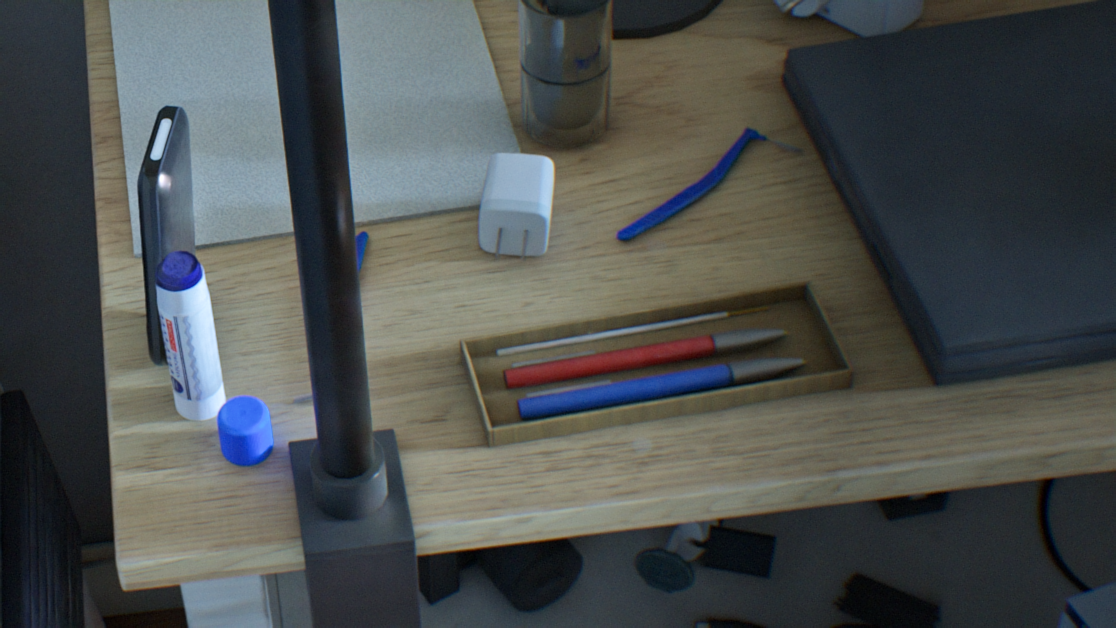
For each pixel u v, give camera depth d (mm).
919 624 1491
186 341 980
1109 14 1102
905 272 988
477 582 1579
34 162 1529
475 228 1089
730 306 1018
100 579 1834
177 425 1017
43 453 1570
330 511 952
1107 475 1573
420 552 964
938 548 1546
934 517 1566
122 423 1022
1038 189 1016
